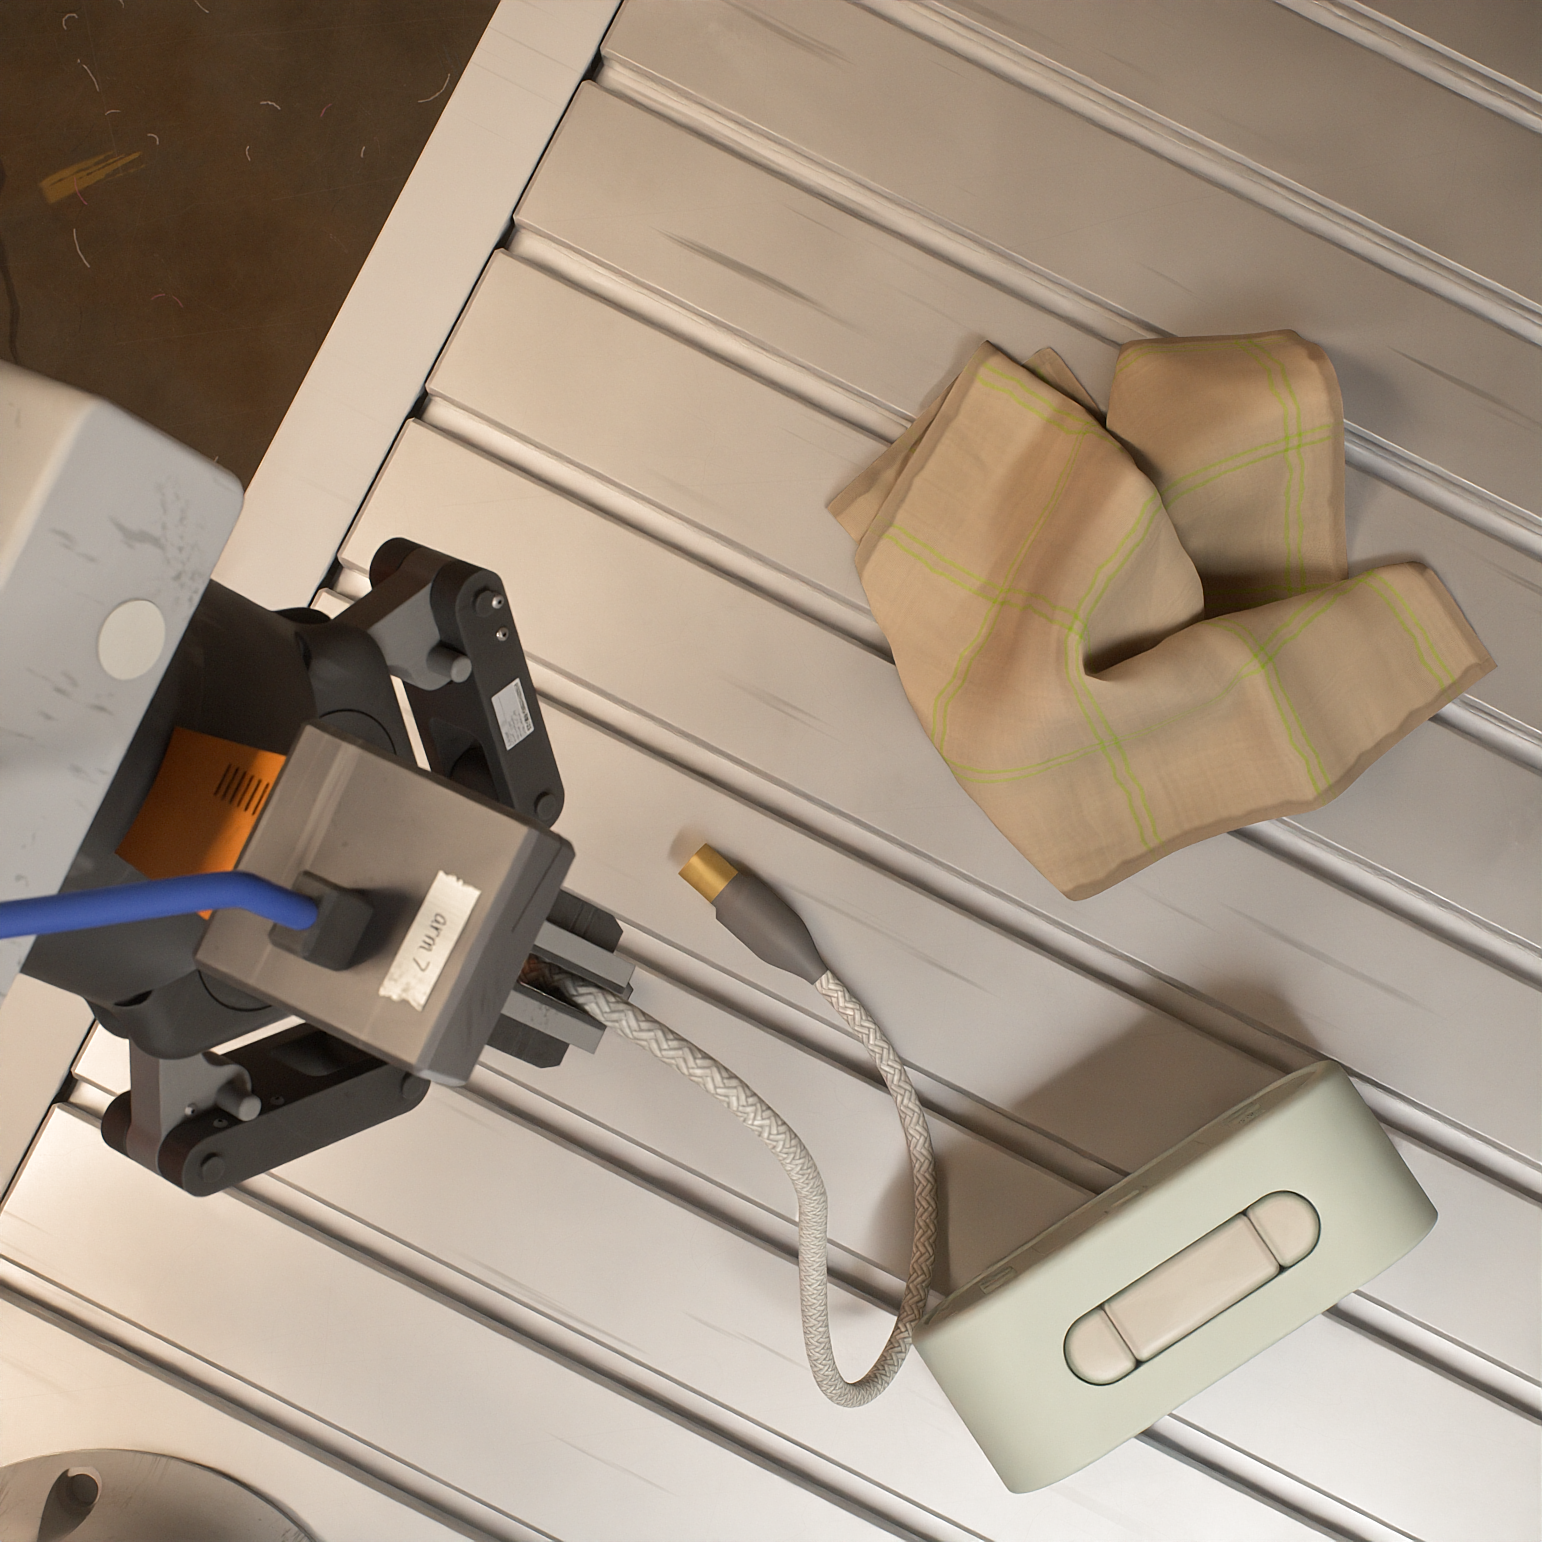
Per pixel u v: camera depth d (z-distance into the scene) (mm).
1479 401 947
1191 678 899
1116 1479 933
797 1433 934
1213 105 950
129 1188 936
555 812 653
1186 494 908
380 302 950
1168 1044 939
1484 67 951
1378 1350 935
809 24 951
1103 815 934
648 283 948
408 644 620
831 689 943
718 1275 935
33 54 1718
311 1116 630
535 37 953
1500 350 947
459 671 621
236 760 530
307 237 1714
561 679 955
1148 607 903
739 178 949
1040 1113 938
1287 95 950
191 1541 897
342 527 947
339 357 949
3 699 481
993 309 947
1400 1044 939
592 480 957
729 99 950
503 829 508
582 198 948
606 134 949
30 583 478
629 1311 935
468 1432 933
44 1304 947
